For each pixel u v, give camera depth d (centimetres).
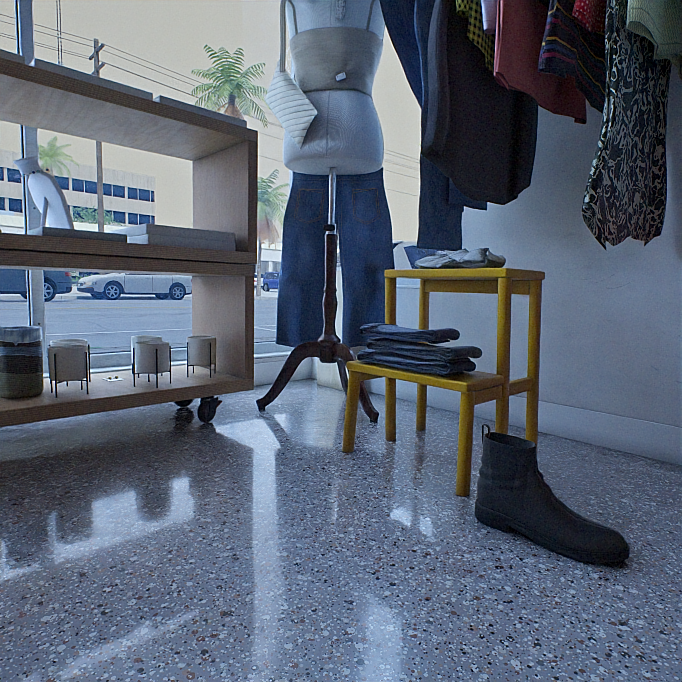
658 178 119.5
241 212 154.4
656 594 71.8
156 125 137.8
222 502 98.8
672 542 87.2
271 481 110.0
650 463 128.1
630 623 65.3
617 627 64.5
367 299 186.3
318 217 186.2
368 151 160.0
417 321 188.6
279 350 232.0
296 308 189.5
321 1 156.5
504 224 160.1
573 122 142.6
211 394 149.3
